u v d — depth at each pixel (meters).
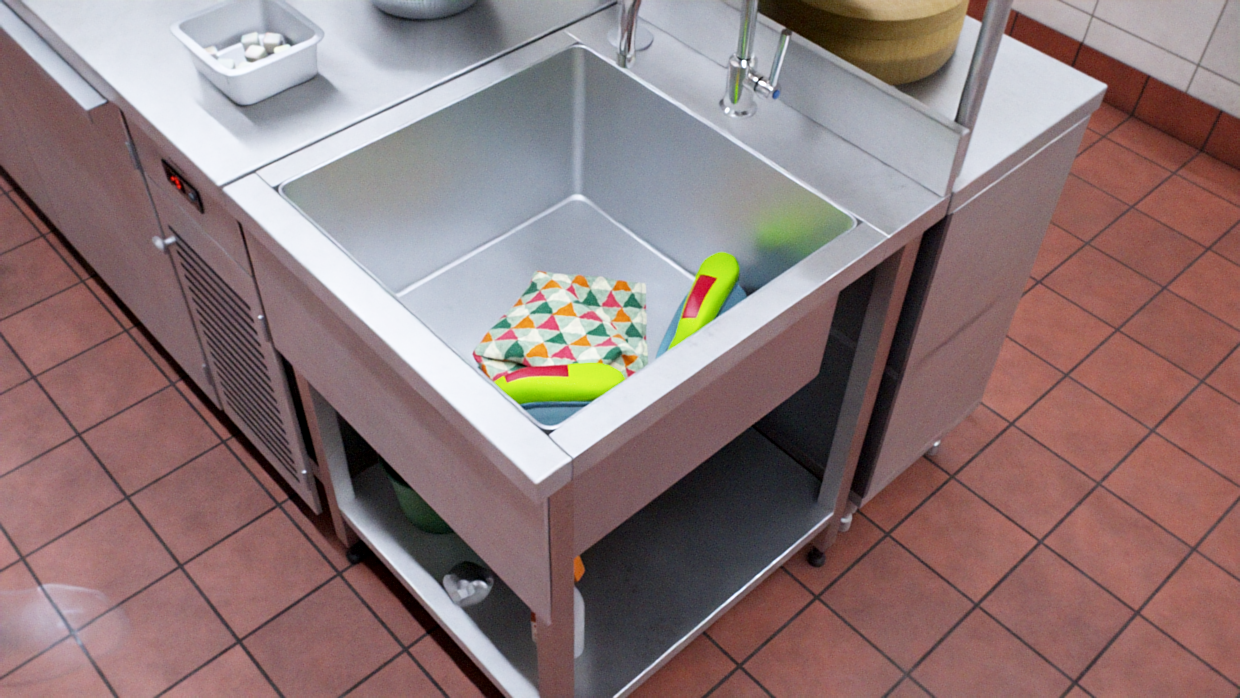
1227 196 2.884
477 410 1.247
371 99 1.624
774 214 1.592
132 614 2.022
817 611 2.062
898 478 2.266
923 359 1.812
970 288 1.777
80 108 1.718
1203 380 2.462
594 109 1.788
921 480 2.264
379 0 1.719
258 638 1.998
